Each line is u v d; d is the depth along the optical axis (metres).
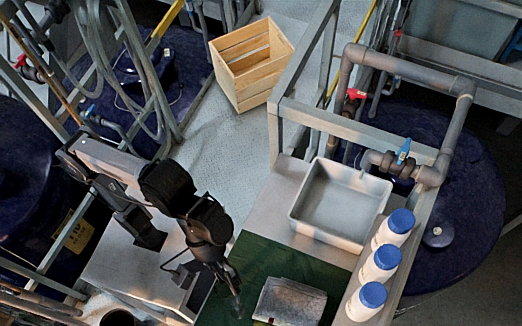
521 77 2.127
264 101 2.155
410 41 2.199
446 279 2.084
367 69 1.172
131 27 1.415
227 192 2.005
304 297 0.869
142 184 0.464
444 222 2.015
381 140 0.841
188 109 2.227
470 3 1.884
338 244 0.924
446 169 0.670
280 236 0.961
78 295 1.765
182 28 2.549
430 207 0.791
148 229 0.901
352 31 2.324
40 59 1.279
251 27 2.016
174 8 1.609
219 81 2.167
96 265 0.970
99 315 1.815
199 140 2.101
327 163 0.946
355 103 1.125
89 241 1.784
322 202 0.984
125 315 1.657
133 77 2.087
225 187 2.013
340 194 0.990
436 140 1.908
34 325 1.012
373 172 2.038
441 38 2.140
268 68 1.952
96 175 0.623
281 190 1.000
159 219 1.006
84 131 0.558
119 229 0.999
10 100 1.539
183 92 2.229
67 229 1.532
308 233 0.938
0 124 1.434
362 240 0.952
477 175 2.123
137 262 0.971
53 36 2.868
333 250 0.949
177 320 1.580
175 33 2.438
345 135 0.873
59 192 1.498
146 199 0.483
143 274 0.962
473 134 2.339
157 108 2.003
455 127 0.697
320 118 0.858
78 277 1.881
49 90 3.019
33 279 1.456
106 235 0.994
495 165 2.281
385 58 0.748
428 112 2.297
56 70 3.006
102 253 0.979
